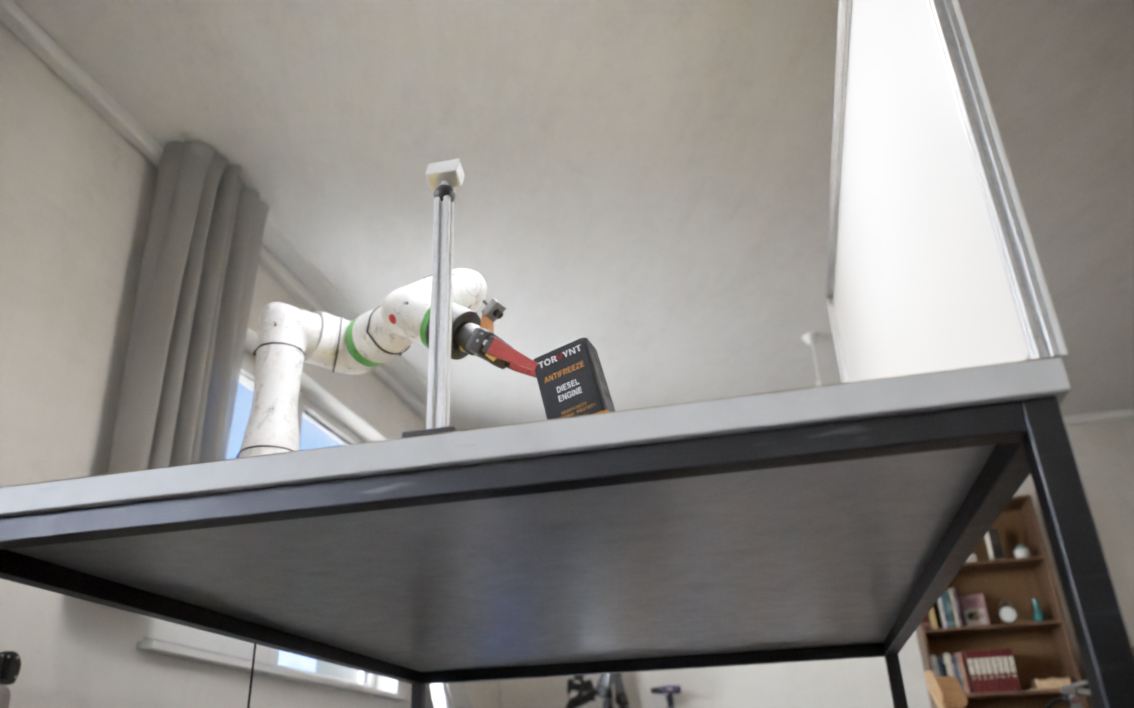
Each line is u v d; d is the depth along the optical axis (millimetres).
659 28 2809
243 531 1124
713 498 1055
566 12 2740
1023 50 2943
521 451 898
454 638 1940
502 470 906
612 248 3937
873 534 1231
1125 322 4735
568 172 3446
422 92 3032
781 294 4351
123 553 1206
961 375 820
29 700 2410
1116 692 696
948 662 5324
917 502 1096
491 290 4233
